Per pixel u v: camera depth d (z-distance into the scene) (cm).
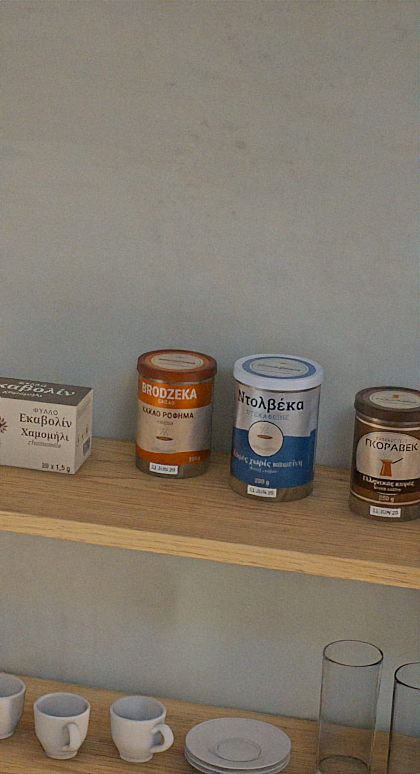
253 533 189.0
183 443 201.0
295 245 203.3
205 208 204.5
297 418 194.8
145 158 204.5
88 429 205.8
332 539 188.5
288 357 200.9
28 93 205.5
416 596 211.6
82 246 209.1
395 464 191.5
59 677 225.3
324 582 213.7
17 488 197.4
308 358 206.6
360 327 204.2
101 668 223.6
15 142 207.4
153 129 203.4
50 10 202.2
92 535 189.7
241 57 198.9
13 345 214.4
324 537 188.8
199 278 206.9
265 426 194.8
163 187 204.9
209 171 203.2
